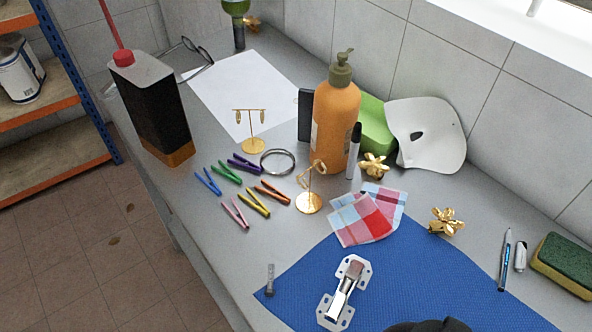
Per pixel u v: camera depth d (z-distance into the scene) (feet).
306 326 1.696
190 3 4.938
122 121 2.626
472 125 2.253
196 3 4.776
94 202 5.569
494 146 2.196
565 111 1.779
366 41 2.645
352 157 2.123
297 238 2.007
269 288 1.776
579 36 1.860
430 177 2.300
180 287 4.699
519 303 1.770
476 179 2.292
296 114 2.687
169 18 5.932
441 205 2.159
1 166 5.600
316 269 1.884
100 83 2.925
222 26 4.467
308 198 2.126
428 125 2.364
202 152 2.429
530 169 2.074
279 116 2.671
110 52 6.040
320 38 3.053
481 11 2.026
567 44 1.805
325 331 1.683
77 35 5.575
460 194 2.213
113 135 6.539
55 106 4.868
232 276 1.859
